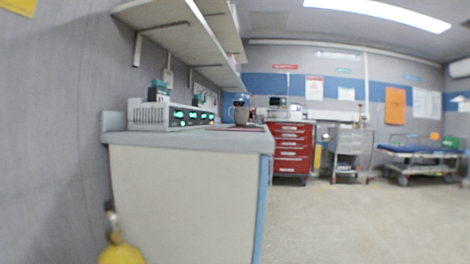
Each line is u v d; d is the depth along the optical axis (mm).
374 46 2778
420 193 1932
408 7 1506
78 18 327
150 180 436
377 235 1246
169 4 420
